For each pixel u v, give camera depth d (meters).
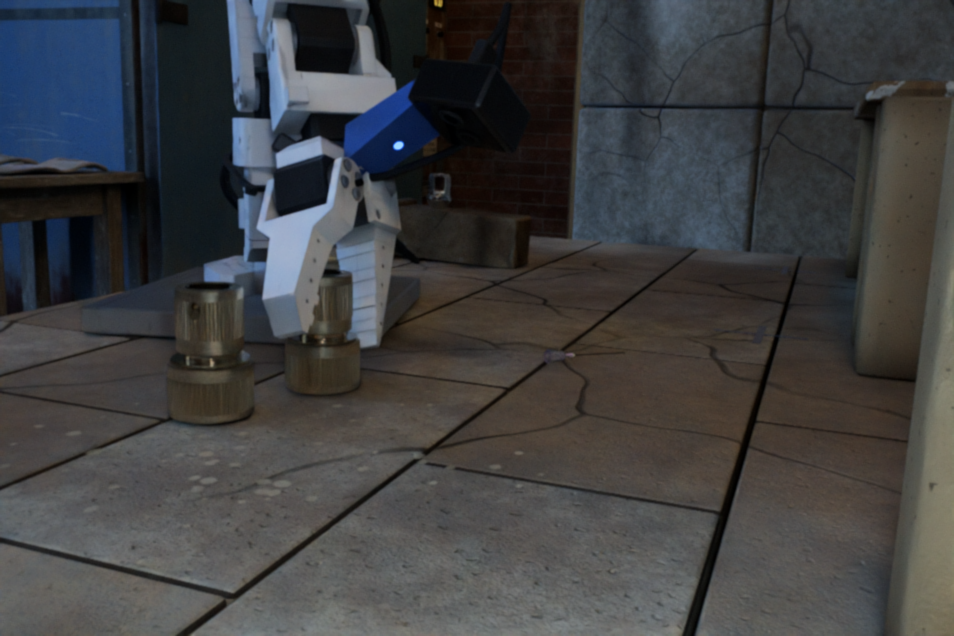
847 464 0.367
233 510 0.303
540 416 0.416
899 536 0.209
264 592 0.250
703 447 0.382
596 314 0.662
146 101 2.373
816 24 1.401
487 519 0.303
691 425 0.411
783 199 1.467
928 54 1.305
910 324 0.494
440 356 0.521
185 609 0.240
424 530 0.293
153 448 0.359
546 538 0.290
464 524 0.298
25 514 0.295
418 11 3.736
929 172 0.479
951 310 0.177
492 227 0.870
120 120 2.398
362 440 0.376
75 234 2.514
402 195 3.767
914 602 0.187
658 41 1.575
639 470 0.353
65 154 2.481
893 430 0.413
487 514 0.307
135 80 2.364
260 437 0.376
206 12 2.502
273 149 0.466
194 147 2.511
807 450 0.382
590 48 1.665
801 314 0.692
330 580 0.258
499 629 0.236
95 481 0.324
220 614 0.238
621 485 0.337
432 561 0.272
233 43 0.558
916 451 0.196
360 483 0.330
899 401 0.461
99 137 2.431
